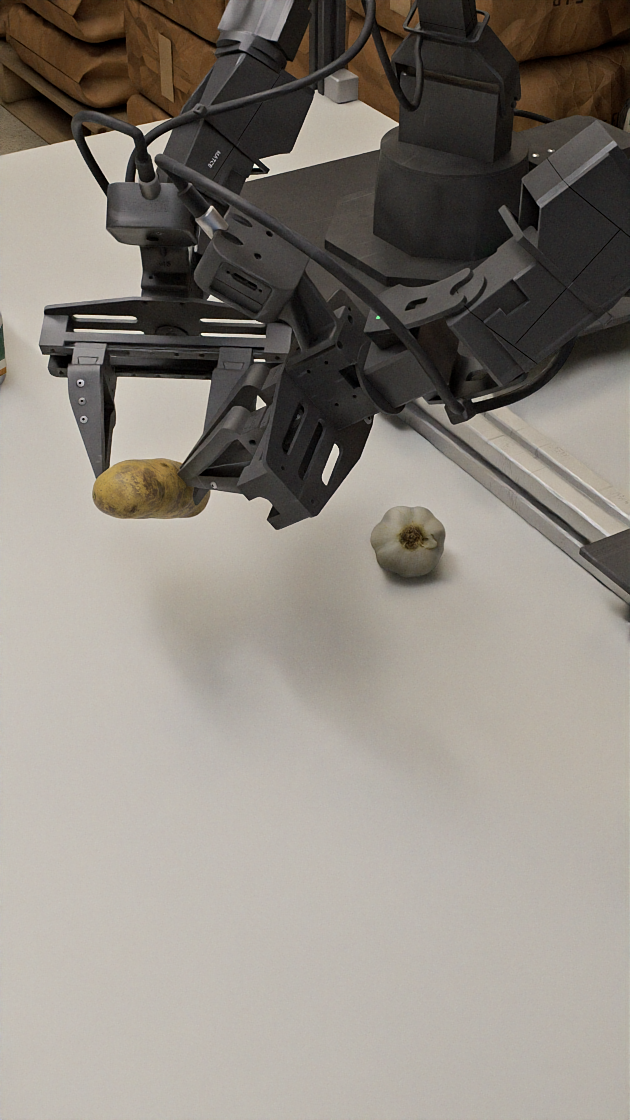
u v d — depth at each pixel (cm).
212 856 86.1
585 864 85.7
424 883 84.6
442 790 90.2
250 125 100.1
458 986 79.3
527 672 98.3
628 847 86.7
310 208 141.3
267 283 76.5
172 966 80.2
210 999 78.6
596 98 218.9
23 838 87.1
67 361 96.8
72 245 145.7
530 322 75.7
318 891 84.2
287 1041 76.6
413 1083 74.8
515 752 92.6
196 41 278.3
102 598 104.1
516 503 111.3
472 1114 73.5
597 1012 78.0
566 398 124.4
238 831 87.6
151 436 119.8
